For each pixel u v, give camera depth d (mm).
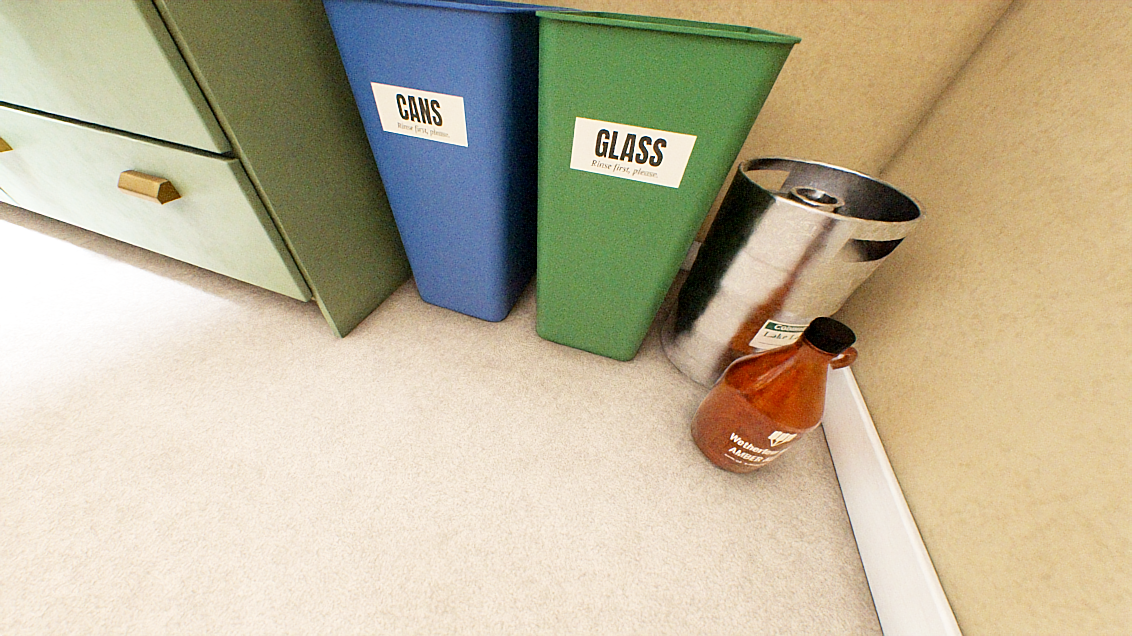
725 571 438
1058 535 297
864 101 615
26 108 509
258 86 418
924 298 495
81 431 509
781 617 408
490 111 431
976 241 445
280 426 536
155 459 488
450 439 541
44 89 444
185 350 629
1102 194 335
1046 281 359
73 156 528
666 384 650
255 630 369
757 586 429
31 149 558
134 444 501
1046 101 411
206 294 740
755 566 445
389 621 382
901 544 411
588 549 445
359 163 593
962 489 378
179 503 450
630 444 556
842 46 581
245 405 558
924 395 452
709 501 500
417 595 400
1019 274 385
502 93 420
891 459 472
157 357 613
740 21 602
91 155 509
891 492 443
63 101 447
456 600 399
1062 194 368
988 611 327
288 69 445
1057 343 336
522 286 800
